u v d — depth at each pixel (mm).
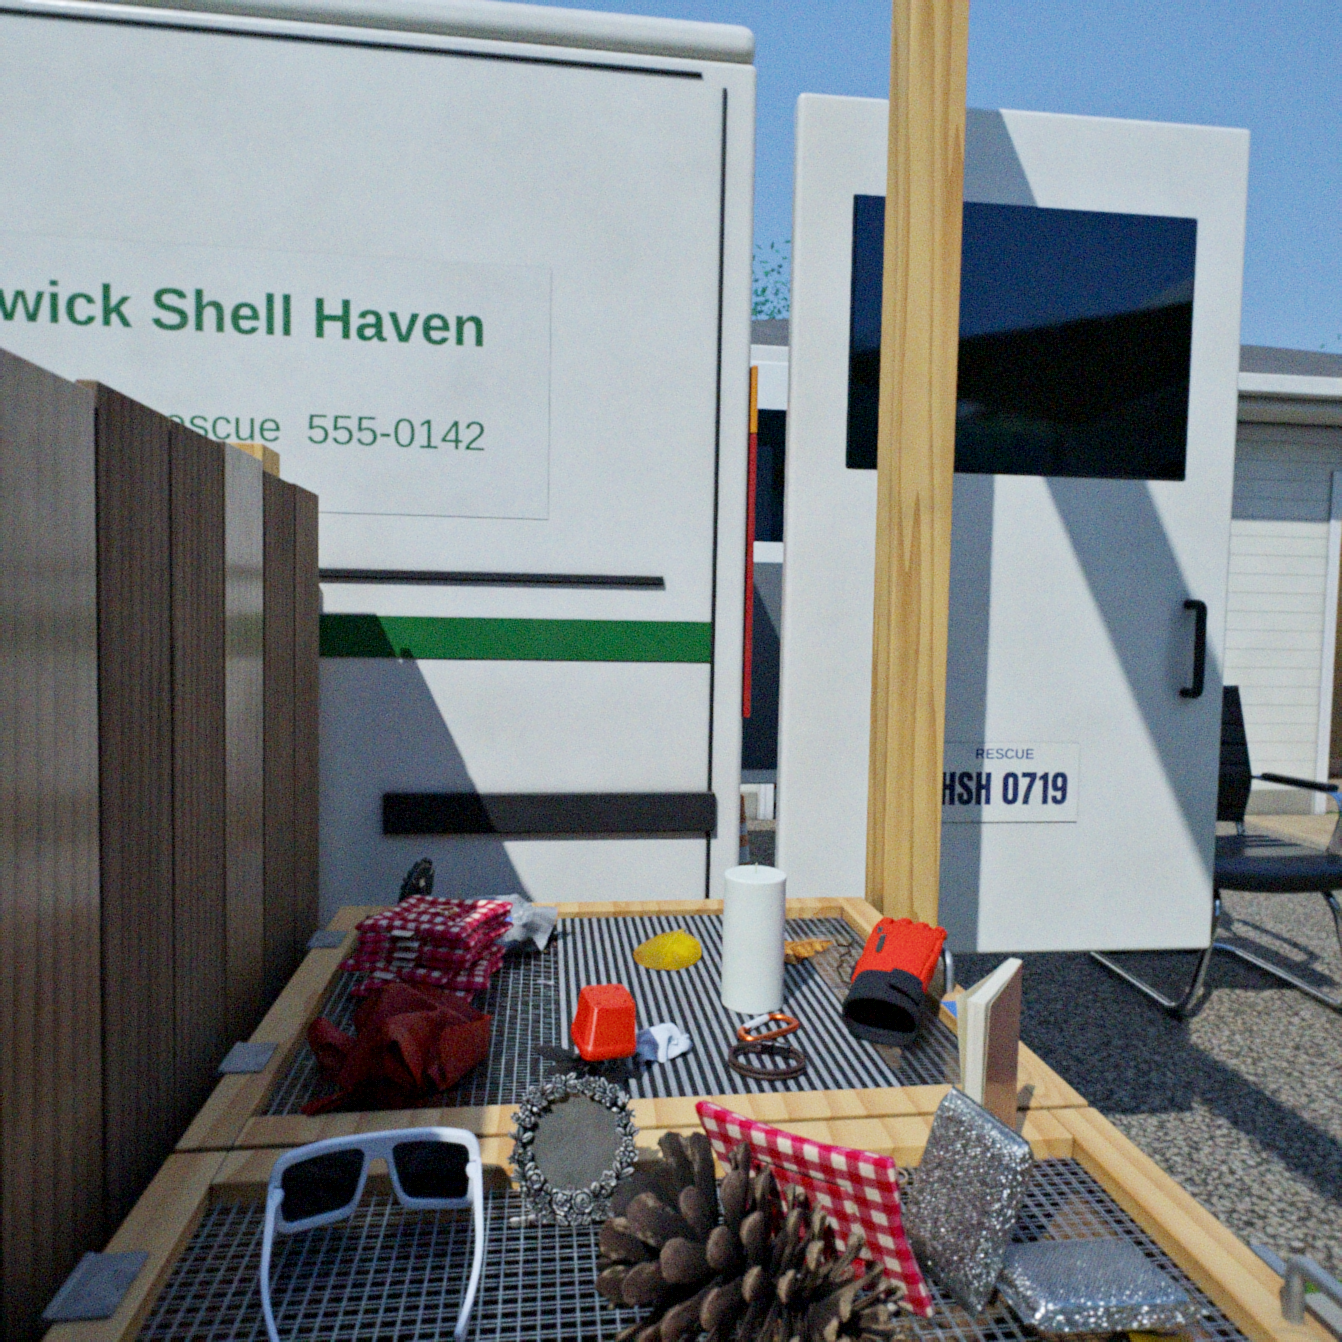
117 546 766
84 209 1528
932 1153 693
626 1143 719
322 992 1110
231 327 1565
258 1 1546
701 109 1644
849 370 1753
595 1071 928
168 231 1546
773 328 6752
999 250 1771
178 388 1559
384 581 1619
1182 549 1847
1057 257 1784
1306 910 4001
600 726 1679
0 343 1522
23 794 632
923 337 1444
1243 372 5895
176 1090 907
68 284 1530
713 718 1704
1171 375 1822
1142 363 1814
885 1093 896
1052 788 1840
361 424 1599
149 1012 841
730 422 1680
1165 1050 2667
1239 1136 2227
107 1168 764
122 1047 787
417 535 1622
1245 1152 2160
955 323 1449
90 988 730
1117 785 1858
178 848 903
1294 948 3529
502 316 1619
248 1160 768
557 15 1606
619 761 1687
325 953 1228
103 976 754
